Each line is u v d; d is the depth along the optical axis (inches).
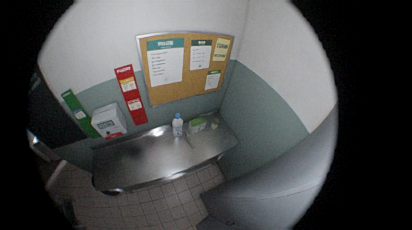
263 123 27.41
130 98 26.22
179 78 28.00
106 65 18.04
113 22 12.23
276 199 7.16
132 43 17.37
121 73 20.69
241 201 14.85
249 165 36.42
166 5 13.53
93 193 44.38
